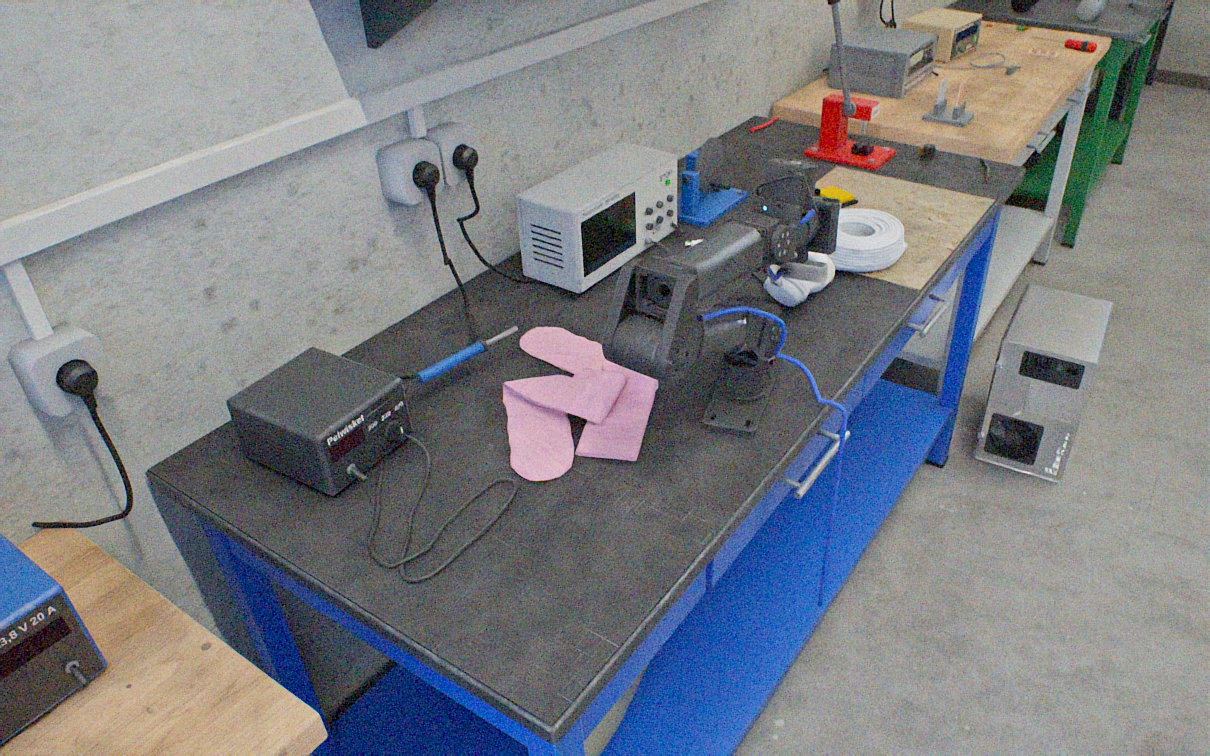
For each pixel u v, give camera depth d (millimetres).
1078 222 3474
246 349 1246
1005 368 2271
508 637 919
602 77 1740
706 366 1333
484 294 1530
